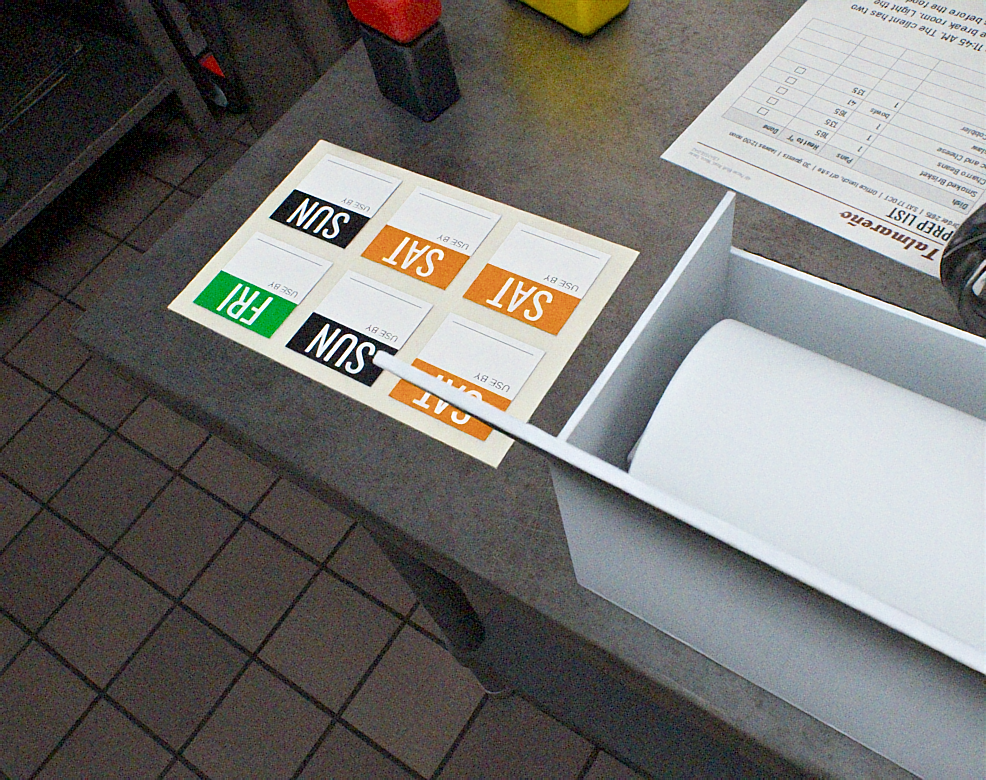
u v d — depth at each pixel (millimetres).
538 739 1168
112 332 451
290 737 1218
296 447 399
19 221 1552
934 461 246
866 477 248
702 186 442
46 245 1796
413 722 1204
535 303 417
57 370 1621
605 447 289
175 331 445
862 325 307
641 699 935
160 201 1812
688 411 268
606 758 1144
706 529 131
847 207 420
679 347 313
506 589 351
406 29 443
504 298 421
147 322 451
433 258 441
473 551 360
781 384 266
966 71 453
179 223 484
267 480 1434
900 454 249
